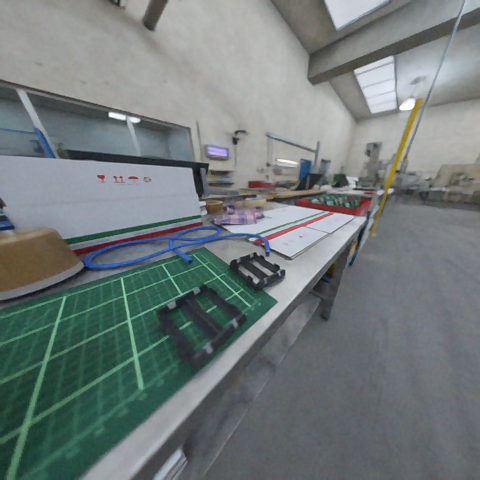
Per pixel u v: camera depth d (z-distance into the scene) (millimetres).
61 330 145
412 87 5987
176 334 142
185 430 100
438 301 1020
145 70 2153
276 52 3673
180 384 110
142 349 132
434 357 692
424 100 6907
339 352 700
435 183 6380
